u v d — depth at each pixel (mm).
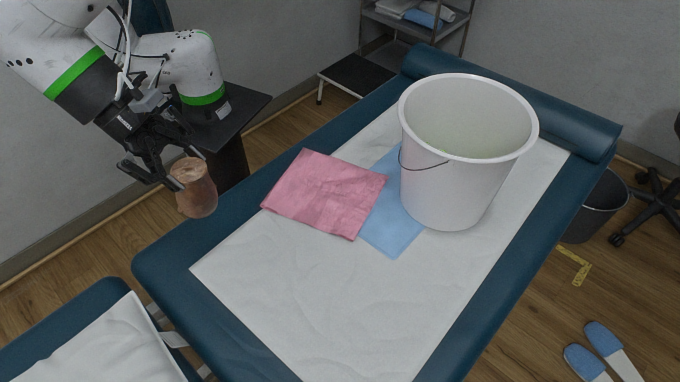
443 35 2054
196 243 917
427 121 958
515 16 2082
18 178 1462
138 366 650
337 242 915
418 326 788
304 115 2337
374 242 913
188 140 686
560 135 1101
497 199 997
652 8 1656
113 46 985
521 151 727
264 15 1917
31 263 1667
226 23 1785
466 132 977
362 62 2320
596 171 1072
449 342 770
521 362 1432
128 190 1849
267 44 2027
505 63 2272
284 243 913
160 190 1965
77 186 1658
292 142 2188
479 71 1225
